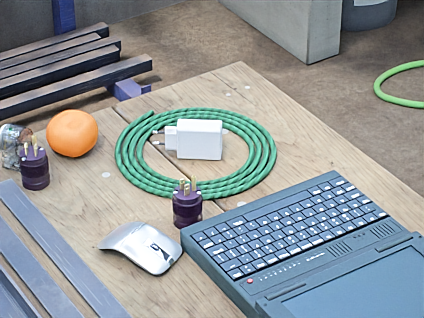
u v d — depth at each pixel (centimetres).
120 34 354.4
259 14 350.8
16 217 146.7
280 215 142.5
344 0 348.5
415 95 324.7
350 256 136.1
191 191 143.2
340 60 340.5
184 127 154.2
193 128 154.0
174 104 168.1
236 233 139.8
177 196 142.4
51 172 155.0
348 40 349.8
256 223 141.1
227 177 152.4
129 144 159.5
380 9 351.6
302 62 339.8
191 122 155.1
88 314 132.7
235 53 344.4
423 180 292.6
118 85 321.3
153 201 149.6
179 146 155.6
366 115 316.8
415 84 329.3
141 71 325.4
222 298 134.6
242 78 173.7
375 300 128.9
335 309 127.8
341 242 138.2
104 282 137.1
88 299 134.0
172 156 157.7
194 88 171.5
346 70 335.9
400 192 150.6
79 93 317.2
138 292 135.6
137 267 139.2
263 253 136.5
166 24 359.1
